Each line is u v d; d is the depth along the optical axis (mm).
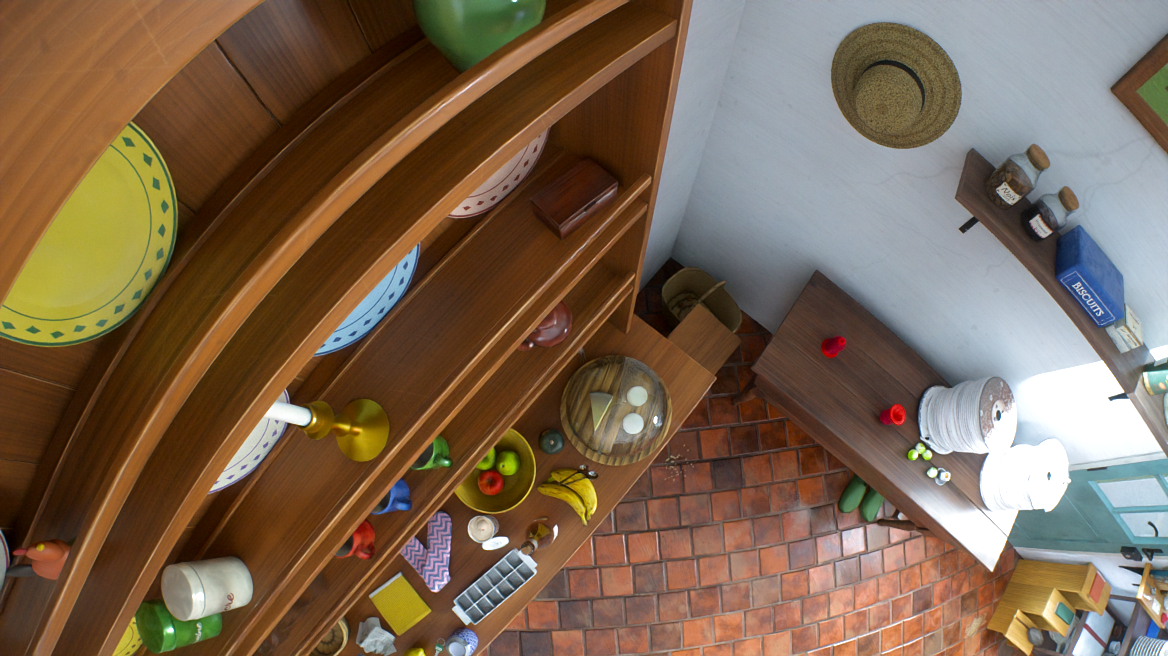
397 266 575
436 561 1082
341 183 206
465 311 610
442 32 260
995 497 1119
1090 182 552
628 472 1187
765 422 2107
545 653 1744
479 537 1059
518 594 1075
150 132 210
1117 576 1037
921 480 1232
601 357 1278
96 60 64
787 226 1555
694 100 1148
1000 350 1117
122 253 229
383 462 475
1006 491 1070
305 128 306
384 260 274
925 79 733
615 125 560
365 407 554
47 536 185
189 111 231
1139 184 441
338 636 999
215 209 292
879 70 761
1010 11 469
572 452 1208
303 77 306
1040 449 986
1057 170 613
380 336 599
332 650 981
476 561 1106
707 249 2088
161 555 205
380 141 215
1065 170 594
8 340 155
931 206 1006
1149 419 535
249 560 484
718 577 1857
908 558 1820
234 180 302
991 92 637
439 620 1044
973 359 1253
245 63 249
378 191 287
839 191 1241
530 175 687
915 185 1001
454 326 603
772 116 1205
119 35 66
